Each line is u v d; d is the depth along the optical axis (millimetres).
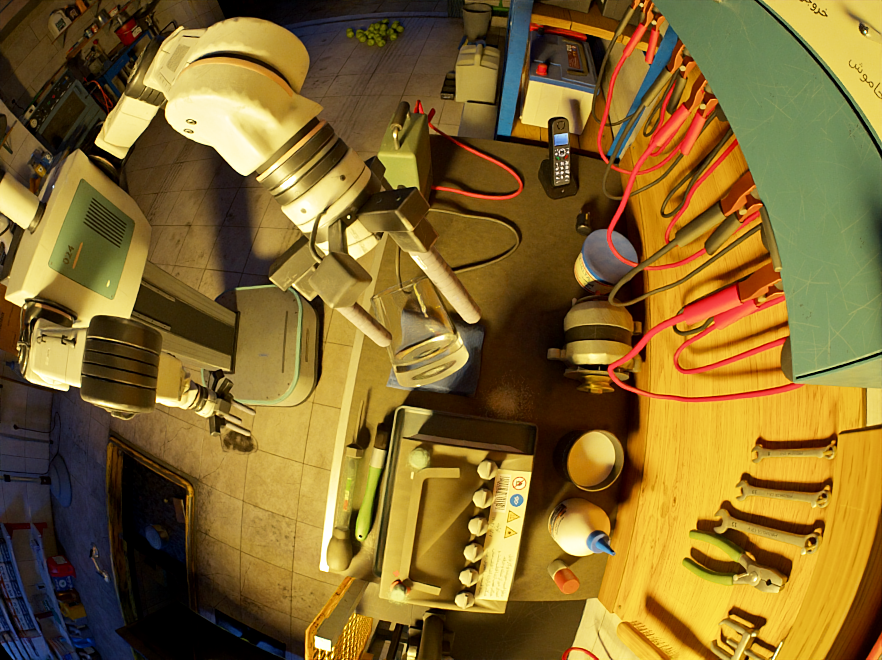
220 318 1144
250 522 1250
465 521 392
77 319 395
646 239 611
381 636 790
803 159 97
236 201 1763
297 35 2393
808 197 98
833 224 83
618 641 366
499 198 723
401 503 400
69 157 324
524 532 533
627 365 522
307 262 247
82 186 353
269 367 1212
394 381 612
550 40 731
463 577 358
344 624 382
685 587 278
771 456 223
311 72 2140
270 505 1282
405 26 2334
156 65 217
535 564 512
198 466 1318
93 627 740
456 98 1928
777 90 102
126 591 1023
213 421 644
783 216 119
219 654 786
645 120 601
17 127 599
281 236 1676
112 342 238
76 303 379
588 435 532
